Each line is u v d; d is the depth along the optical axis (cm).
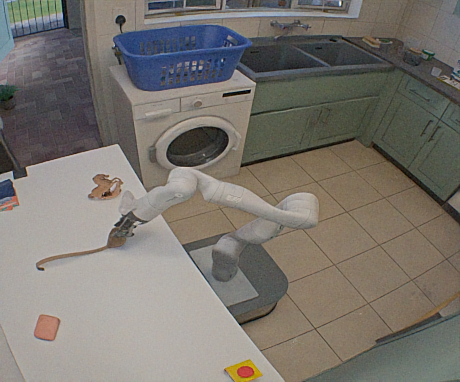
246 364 78.6
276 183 236.4
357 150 270.9
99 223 115.6
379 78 220.2
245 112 190.7
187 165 203.1
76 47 395.4
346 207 224.7
